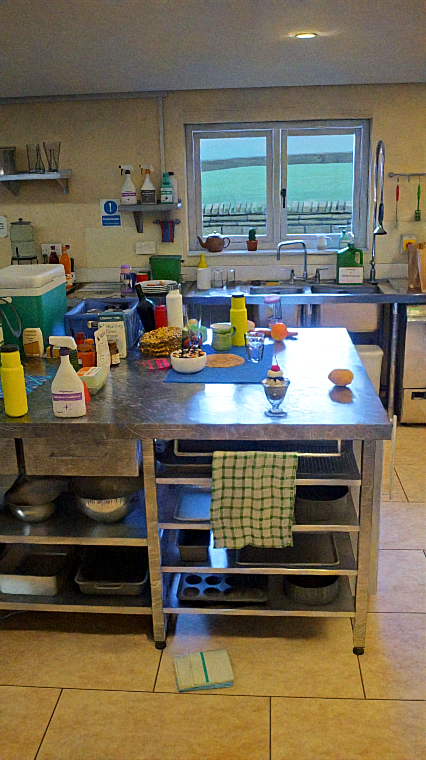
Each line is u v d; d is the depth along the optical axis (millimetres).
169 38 2832
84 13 2341
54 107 4715
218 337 2942
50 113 4729
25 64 3357
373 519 2585
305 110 4592
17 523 2464
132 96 4639
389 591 2774
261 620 2619
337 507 2309
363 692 2239
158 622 2438
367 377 2582
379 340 4944
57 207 4918
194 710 2181
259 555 2419
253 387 2501
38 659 2432
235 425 2149
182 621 2626
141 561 2711
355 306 4384
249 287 4756
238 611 2400
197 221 5020
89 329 3045
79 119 4726
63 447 2242
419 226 4752
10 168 4672
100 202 4880
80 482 2544
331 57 3417
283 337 3135
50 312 3132
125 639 2530
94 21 2470
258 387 2499
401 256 4822
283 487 2169
